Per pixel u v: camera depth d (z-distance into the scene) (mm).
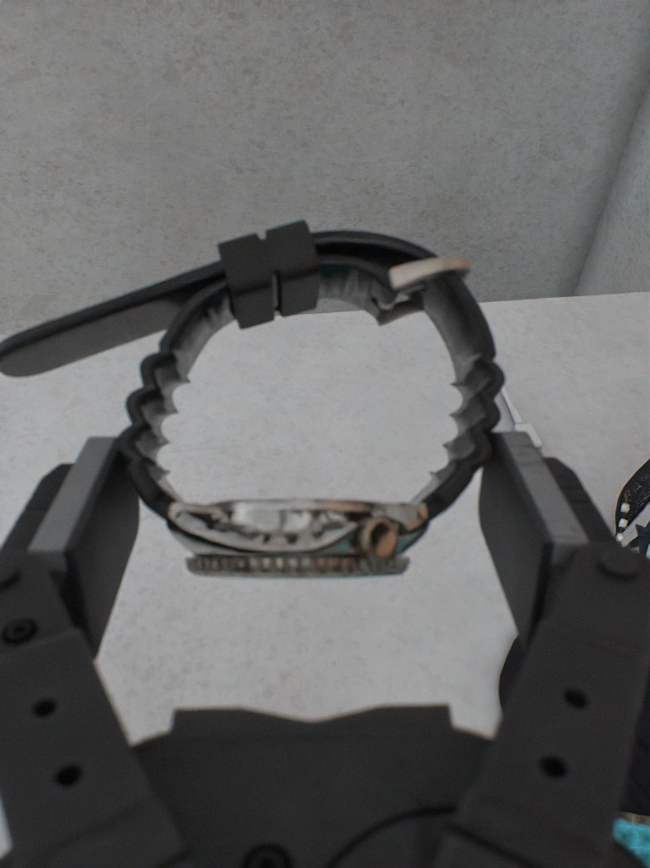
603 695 75
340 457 435
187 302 133
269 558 117
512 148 885
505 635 358
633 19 799
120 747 69
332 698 332
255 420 454
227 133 814
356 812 70
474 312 135
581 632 89
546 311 548
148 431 130
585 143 896
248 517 122
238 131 815
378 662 345
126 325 141
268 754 76
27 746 70
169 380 139
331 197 891
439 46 785
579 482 128
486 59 804
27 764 68
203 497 410
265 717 81
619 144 905
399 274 134
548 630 83
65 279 911
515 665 334
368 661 345
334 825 69
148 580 371
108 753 69
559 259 1016
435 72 804
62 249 881
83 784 66
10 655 80
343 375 487
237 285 132
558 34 797
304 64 776
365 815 70
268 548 117
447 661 347
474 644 354
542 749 69
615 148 908
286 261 133
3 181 811
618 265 947
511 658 339
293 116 813
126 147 807
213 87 777
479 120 852
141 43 735
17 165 801
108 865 57
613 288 963
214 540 119
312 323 526
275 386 477
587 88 846
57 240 872
